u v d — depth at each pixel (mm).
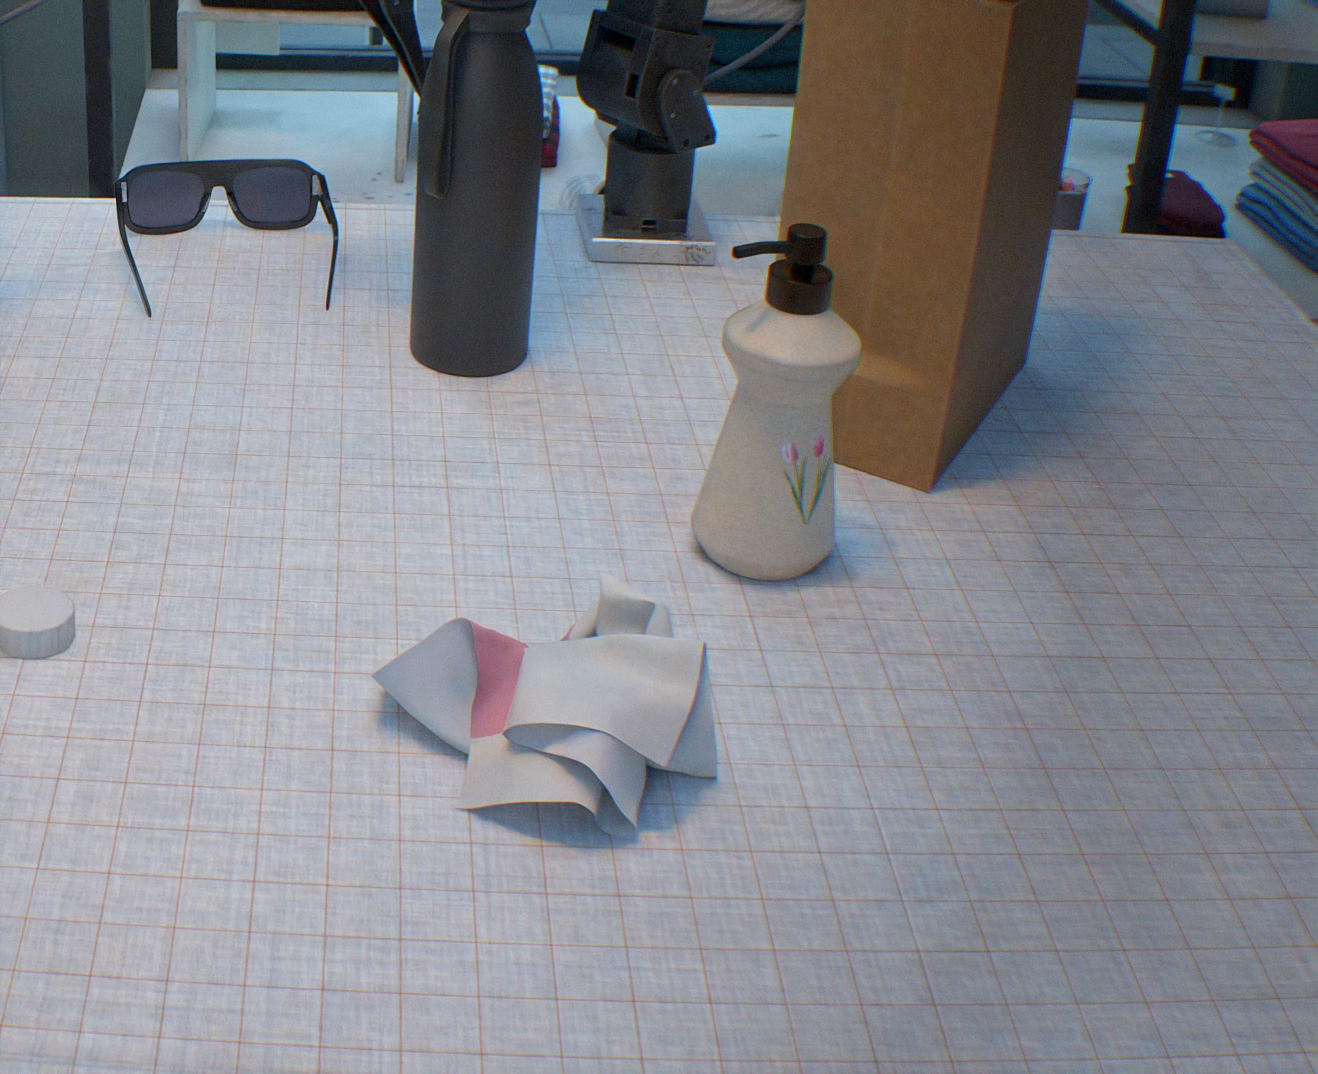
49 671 853
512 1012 650
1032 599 863
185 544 946
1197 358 1089
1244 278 1197
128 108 2821
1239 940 644
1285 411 1021
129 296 1221
